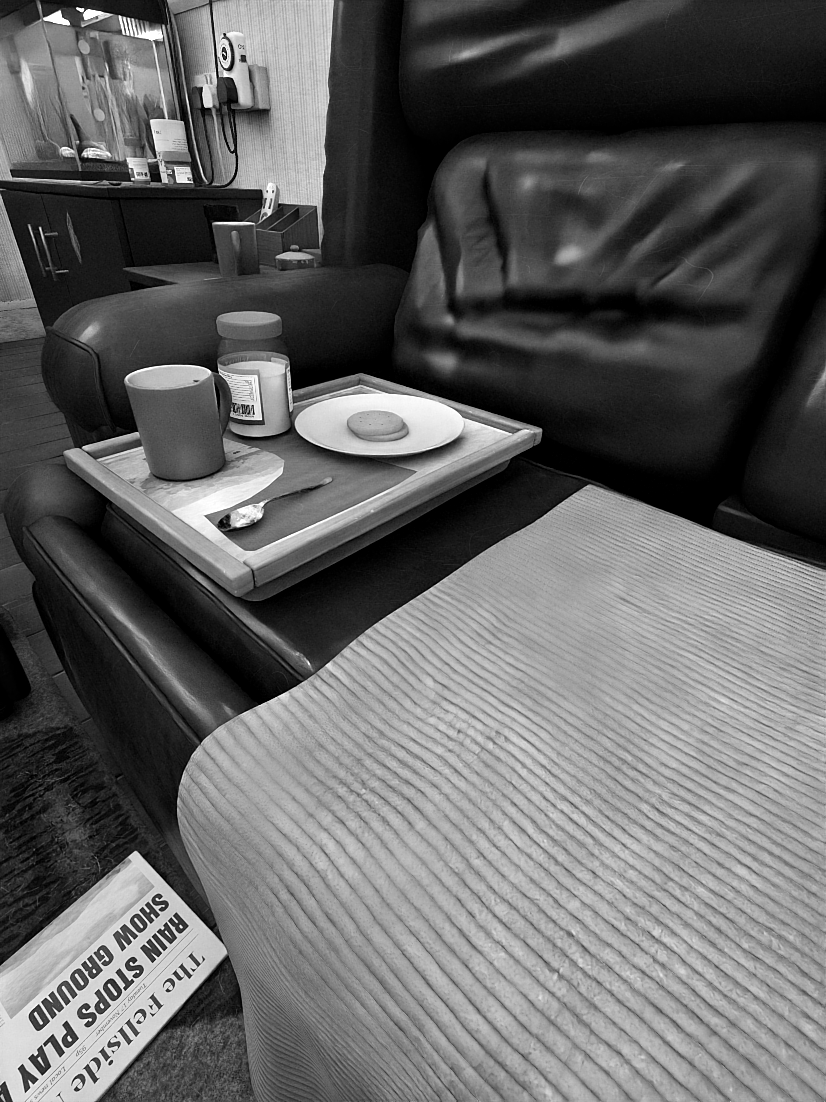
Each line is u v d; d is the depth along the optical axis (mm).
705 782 336
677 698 391
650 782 335
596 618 462
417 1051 255
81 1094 529
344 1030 282
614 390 640
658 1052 232
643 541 564
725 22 543
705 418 596
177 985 602
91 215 1377
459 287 761
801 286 566
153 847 733
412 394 778
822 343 533
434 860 297
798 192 528
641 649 432
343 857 299
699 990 248
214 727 372
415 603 469
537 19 667
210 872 340
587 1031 239
